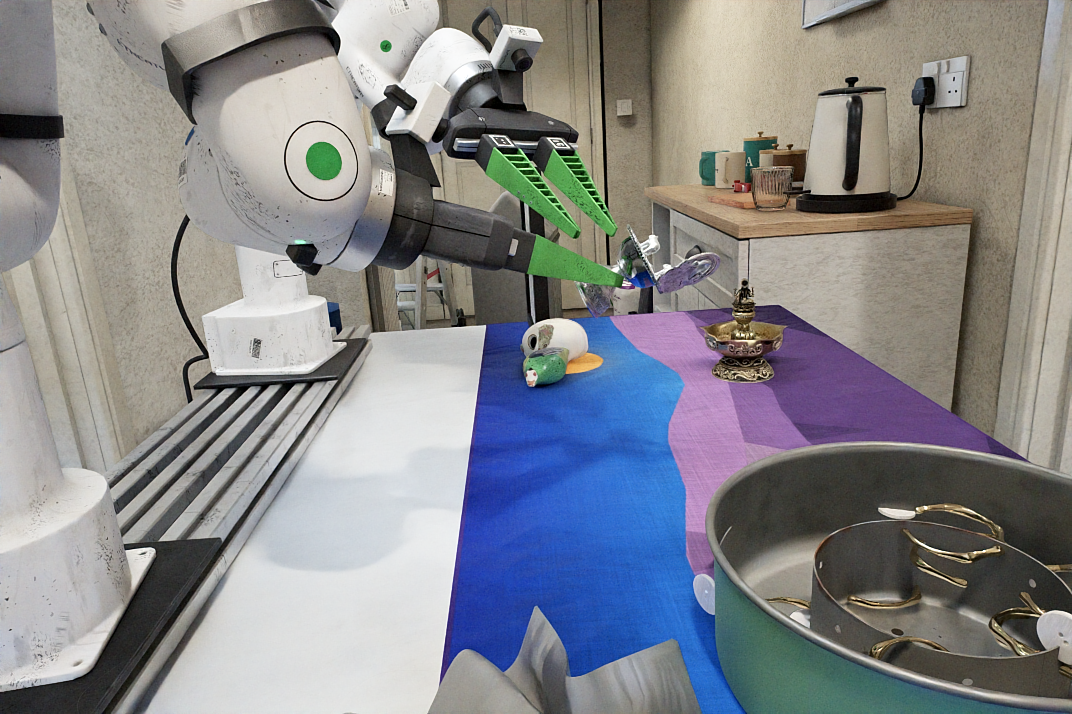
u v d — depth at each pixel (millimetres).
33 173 462
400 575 553
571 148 666
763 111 2419
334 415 893
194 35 312
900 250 1320
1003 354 1273
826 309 1348
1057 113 1084
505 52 636
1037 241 1148
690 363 997
